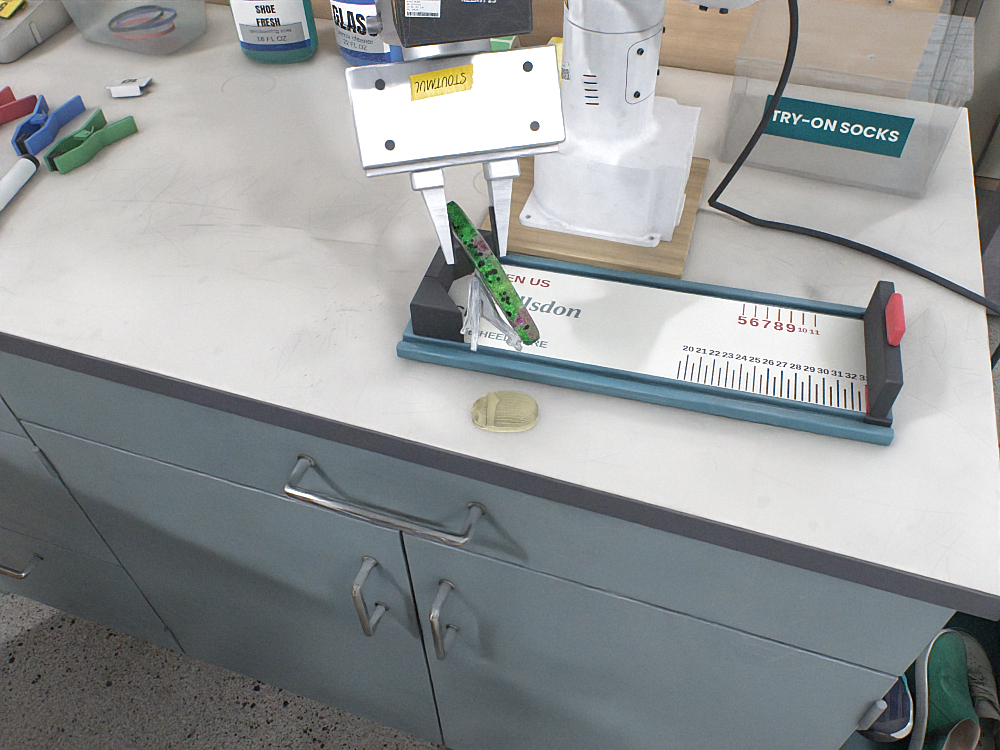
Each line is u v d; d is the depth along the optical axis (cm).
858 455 56.9
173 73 97.3
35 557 115.3
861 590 58.0
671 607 68.4
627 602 70.3
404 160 48.1
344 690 114.1
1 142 87.2
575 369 61.6
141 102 92.6
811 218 75.7
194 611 110.9
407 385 62.1
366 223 76.3
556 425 59.2
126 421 76.9
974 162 199.3
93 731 129.0
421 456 59.5
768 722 77.8
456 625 85.6
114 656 137.4
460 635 87.1
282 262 72.5
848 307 65.1
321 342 65.5
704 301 65.8
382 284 70.3
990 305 66.7
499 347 62.6
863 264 71.0
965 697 120.0
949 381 61.5
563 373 60.7
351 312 67.9
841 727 73.7
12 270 72.4
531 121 48.7
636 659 77.5
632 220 70.4
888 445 56.9
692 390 60.0
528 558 70.4
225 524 86.5
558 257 71.7
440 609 77.2
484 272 50.9
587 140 68.6
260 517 82.4
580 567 68.6
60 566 116.2
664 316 64.7
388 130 47.6
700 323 64.1
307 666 111.9
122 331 66.8
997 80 182.8
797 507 54.1
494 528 68.7
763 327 63.6
